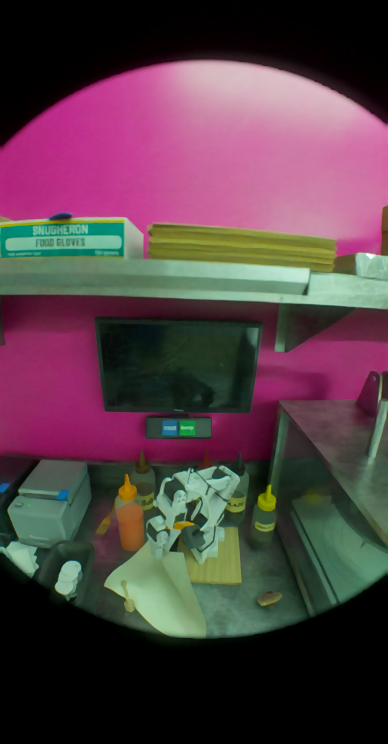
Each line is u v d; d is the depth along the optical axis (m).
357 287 0.388
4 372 0.700
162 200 0.632
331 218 0.673
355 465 0.424
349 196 0.661
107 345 0.612
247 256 0.358
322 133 0.615
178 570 0.428
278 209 0.658
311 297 0.386
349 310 0.444
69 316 0.680
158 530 0.431
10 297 0.654
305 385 0.784
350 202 0.665
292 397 0.790
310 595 0.442
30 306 0.665
